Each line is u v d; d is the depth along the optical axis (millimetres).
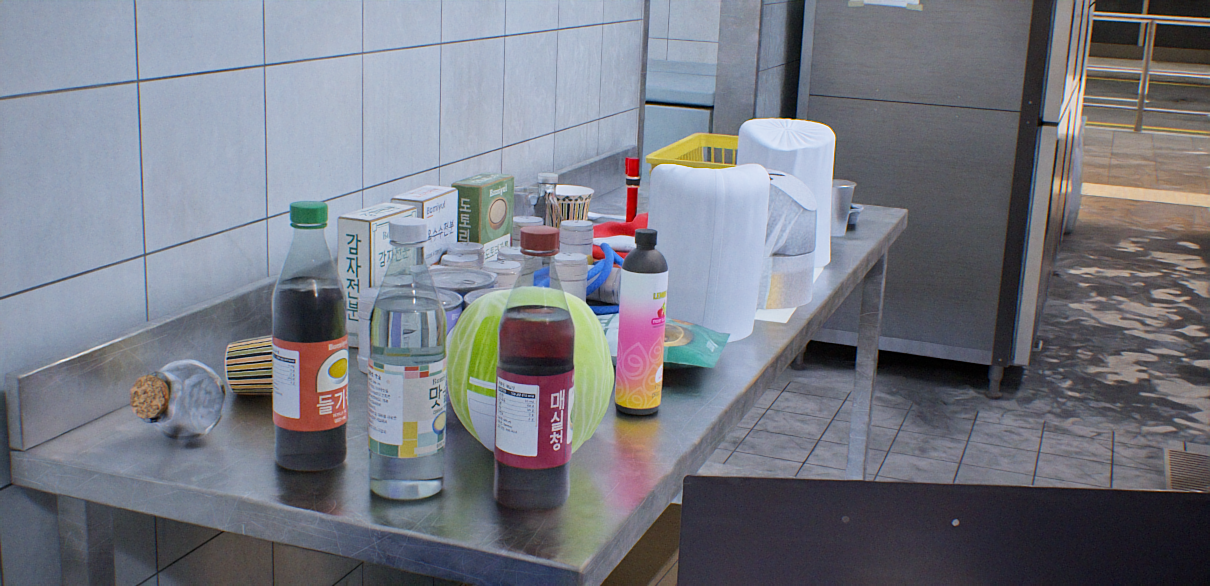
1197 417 4344
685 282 1862
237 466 1392
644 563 2181
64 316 1496
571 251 2132
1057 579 1283
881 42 4291
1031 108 4171
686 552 1270
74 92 1466
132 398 1412
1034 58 4137
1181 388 4632
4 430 1433
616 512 1318
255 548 1911
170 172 1634
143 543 1676
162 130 1610
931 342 4441
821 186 2326
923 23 4233
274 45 1801
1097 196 8299
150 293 1628
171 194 1641
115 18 1511
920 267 4401
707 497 1258
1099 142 10743
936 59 4242
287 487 1345
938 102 4268
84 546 1445
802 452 3904
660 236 1880
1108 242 6965
